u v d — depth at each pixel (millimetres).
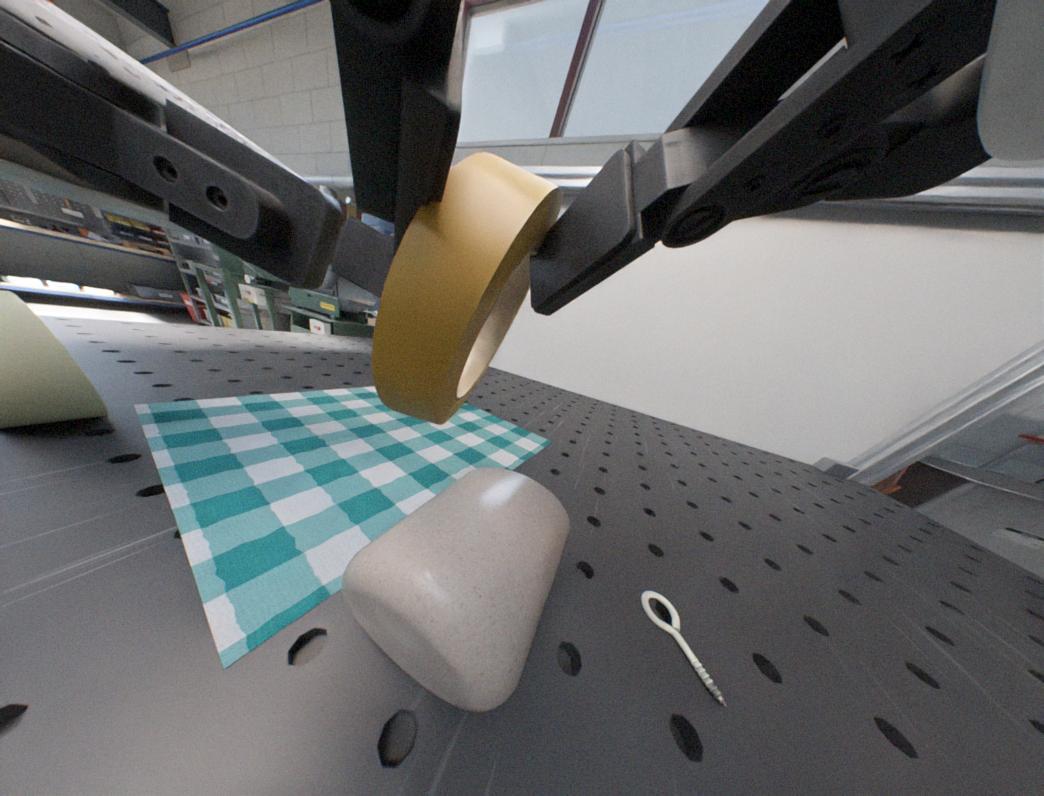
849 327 435
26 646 79
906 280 391
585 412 517
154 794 62
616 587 146
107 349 289
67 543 106
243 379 296
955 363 401
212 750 69
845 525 293
